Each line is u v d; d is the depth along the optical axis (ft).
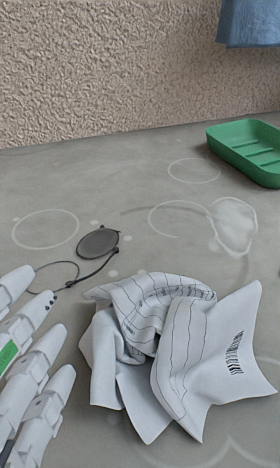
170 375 0.630
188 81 1.749
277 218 1.186
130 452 0.634
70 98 1.622
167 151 1.598
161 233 1.130
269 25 1.458
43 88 1.561
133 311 0.709
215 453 0.631
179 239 1.105
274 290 0.933
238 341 0.743
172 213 1.216
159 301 0.756
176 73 1.706
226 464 0.617
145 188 1.348
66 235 1.128
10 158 1.562
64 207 1.253
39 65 1.501
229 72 1.788
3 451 0.417
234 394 0.675
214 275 0.980
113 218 1.197
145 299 0.739
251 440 0.647
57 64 1.521
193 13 1.568
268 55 1.798
